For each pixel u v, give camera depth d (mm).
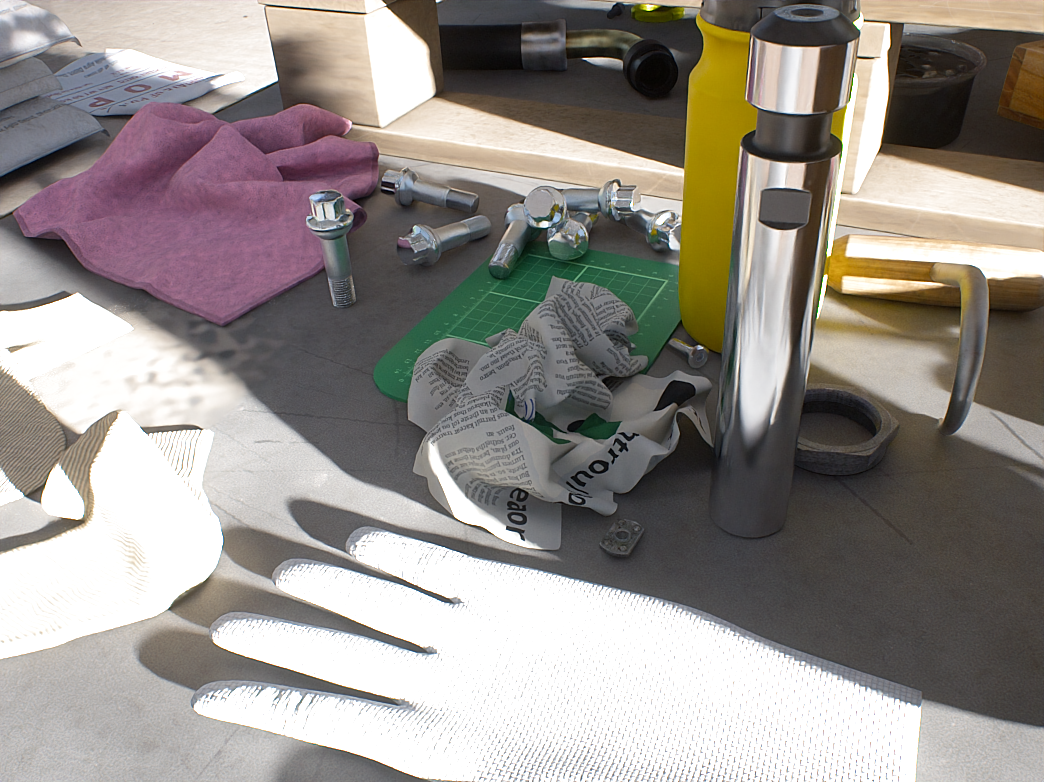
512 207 595
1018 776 300
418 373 457
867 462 408
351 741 307
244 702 318
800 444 414
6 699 341
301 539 401
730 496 381
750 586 368
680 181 642
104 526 396
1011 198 586
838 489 410
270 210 629
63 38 2976
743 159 308
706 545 387
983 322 392
